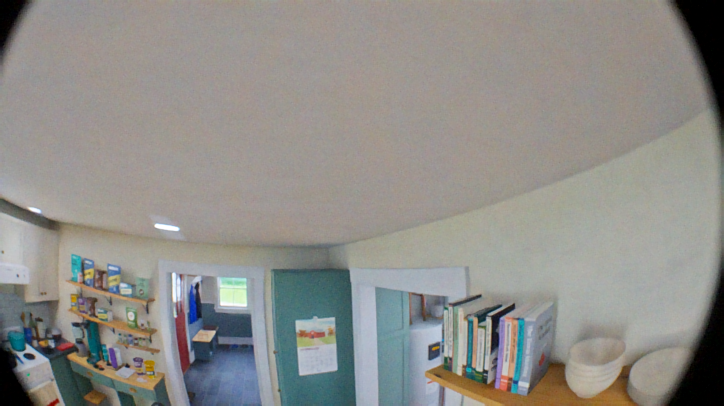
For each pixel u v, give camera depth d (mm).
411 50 140
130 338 1173
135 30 79
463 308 520
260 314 1858
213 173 338
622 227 254
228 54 130
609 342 189
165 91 147
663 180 143
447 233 847
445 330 557
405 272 1044
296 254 2185
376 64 155
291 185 417
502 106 194
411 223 936
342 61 151
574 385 176
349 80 172
